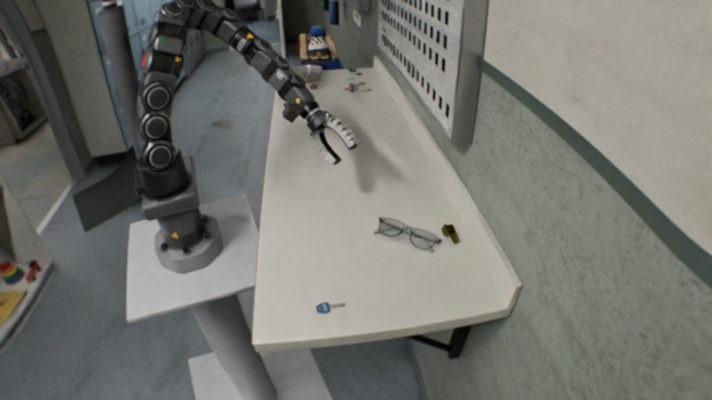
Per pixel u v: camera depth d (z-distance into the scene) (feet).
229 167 8.909
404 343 5.058
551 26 1.397
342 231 2.604
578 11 1.194
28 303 5.066
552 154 1.564
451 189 2.830
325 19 16.660
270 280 2.252
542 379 1.677
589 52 1.191
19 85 11.749
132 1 9.028
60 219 7.341
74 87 7.851
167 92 2.029
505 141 2.006
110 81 8.112
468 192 2.607
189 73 15.197
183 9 2.141
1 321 4.655
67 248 6.555
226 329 3.130
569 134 1.416
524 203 1.863
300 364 4.769
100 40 7.449
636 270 1.056
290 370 4.690
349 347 5.033
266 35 20.767
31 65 6.766
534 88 1.638
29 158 10.005
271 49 2.546
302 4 17.609
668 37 0.828
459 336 2.771
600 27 1.095
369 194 2.941
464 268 2.293
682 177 0.846
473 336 2.678
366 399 4.380
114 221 7.292
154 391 4.307
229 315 3.088
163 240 2.641
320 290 2.187
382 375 4.660
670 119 0.866
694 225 0.817
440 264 2.330
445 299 2.105
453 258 2.367
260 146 9.699
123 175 8.525
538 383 1.714
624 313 1.109
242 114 11.428
